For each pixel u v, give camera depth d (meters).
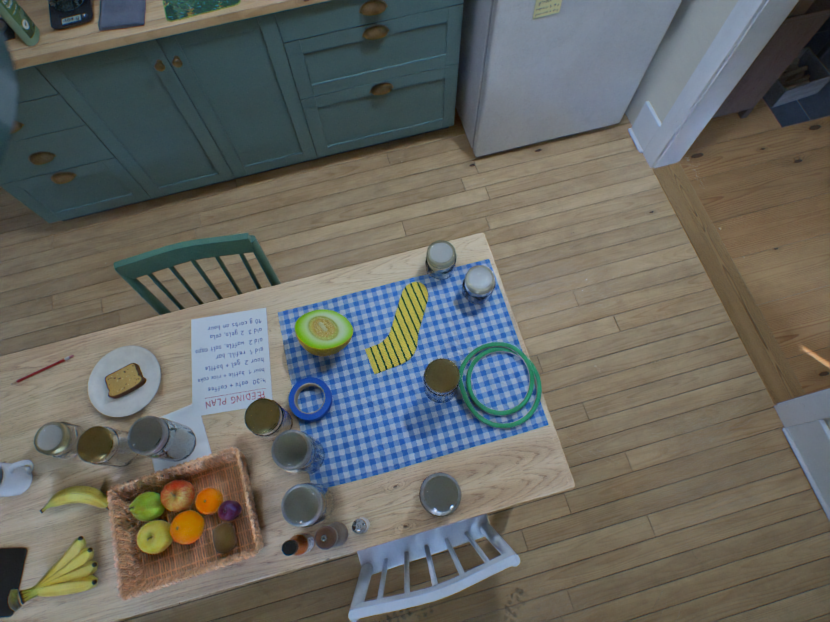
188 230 2.395
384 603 1.063
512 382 1.348
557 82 2.112
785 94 2.486
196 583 1.199
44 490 1.279
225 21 1.638
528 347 2.161
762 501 1.932
